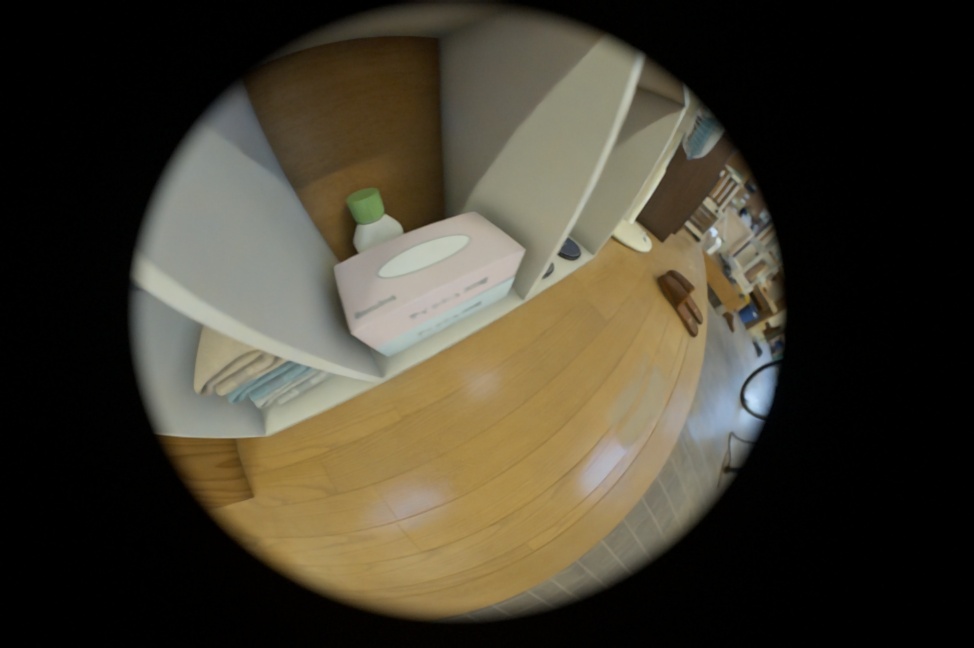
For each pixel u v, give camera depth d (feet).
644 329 0.962
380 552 0.329
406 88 0.426
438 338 0.904
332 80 0.246
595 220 1.072
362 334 0.550
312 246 0.662
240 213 0.202
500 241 0.721
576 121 0.262
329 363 0.419
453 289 0.651
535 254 0.753
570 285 1.145
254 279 0.234
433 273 0.628
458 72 0.346
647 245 1.383
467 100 0.453
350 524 0.409
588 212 1.085
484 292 0.820
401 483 0.578
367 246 0.876
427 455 0.659
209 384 0.287
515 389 0.818
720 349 1.530
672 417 0.606
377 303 0.566
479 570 0.284
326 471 0.560
